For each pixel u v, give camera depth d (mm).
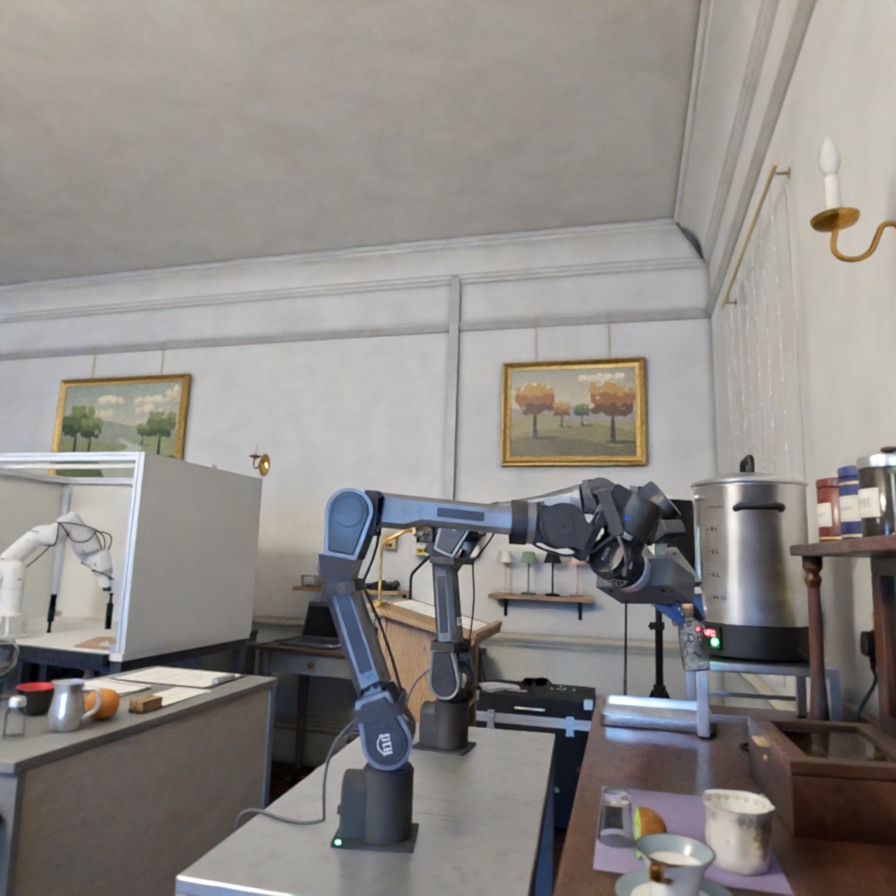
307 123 3033
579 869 739
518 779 1055
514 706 3179
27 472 3165
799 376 1896
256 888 678
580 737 3103
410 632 1946
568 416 3895
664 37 2449
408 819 807
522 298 4124
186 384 4619
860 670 1411
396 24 2438
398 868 737
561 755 3111
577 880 713
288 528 4269
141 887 1447
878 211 1275
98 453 2421
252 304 4644
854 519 990
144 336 4847
